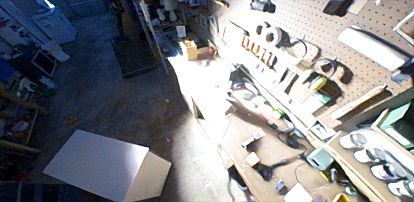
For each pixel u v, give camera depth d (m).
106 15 5.180
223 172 1.595
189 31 1.979
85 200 1.403
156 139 1.862
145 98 2.340
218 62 1.296
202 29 1.774
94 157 0.956
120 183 0.853
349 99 0.596
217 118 1.040
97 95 2.396
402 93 0.454
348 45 0.519
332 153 0.784
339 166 0.774
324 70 0.644
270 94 1.086
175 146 1.799
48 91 2.308
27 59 2.243
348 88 0.582
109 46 3.536
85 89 2.499
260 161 0.838
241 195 1.446
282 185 0.742
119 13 2.447
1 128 1.707
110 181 0.859
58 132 1.924
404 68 0.403
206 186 1.504
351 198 0.700
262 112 1.073
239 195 1.447
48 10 3.216
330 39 0.567
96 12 5.255
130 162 0.937
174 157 1.708
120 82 2.610
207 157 1.707
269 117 1.043
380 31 0.421
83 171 0.894
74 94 2.419
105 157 0.957
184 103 2.264
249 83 1.190
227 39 1.288
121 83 2.591
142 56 2.853
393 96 0.456
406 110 0.414
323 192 0.724
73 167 0.909
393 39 0.400
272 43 0.793
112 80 2.651
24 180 1.453
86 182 0.852
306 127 0.895
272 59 0.909
